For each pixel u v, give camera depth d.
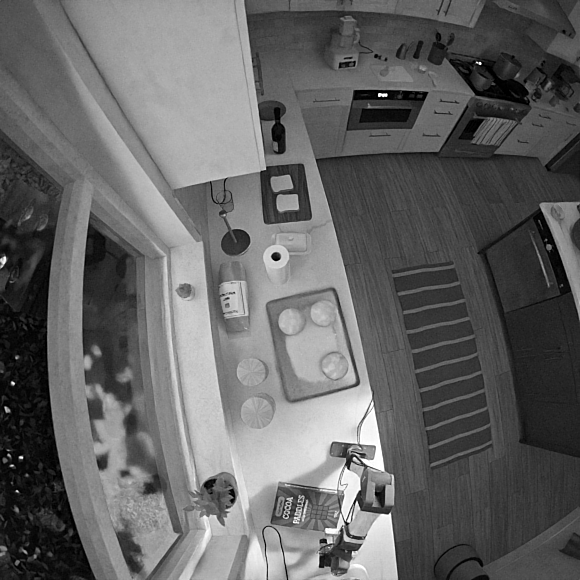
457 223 2.393
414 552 1.665
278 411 1.154
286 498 1.006
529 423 1.763
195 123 0.647
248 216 1.384
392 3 1.199
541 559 1.270
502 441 1.887
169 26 0.374
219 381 1.089
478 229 2.381
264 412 0.986
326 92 1.712
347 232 2.363
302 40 1.717
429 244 2.337
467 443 1.899
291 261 1.321
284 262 1.081
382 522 1.011
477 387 2.012
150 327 1.066
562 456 1.792
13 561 0.902
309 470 1.087
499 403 1.975
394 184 2.493
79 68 0.347
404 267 2.283
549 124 1.960
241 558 0.750
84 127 0.470
